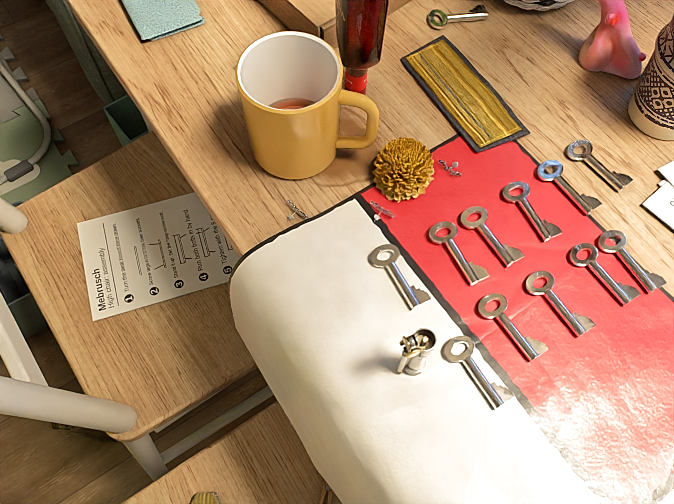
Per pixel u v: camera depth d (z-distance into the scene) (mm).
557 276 498
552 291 484
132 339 772
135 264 816
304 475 703
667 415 451
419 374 461
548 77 594
